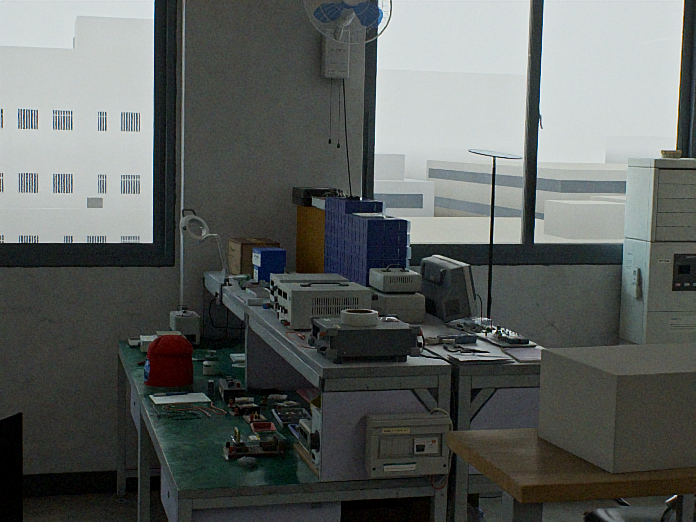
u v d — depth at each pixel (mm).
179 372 4762
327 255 5200
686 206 6293
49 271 5820
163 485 3823
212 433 4025
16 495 5092
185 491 3381
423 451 3474
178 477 3498
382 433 3438
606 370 1326
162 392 4649
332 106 5976
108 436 5979
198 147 5829
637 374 1309
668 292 6316
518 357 3680
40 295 5822
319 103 5958
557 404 1423
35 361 5849
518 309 6468
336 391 3475
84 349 5903
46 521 5540
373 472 3444
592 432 1349
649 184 6266
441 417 3479
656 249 6271
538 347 3909
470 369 3561
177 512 3389
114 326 5928
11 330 5805
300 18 5888
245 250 5556
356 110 6009
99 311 5902
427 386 3534
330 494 3493
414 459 3471
